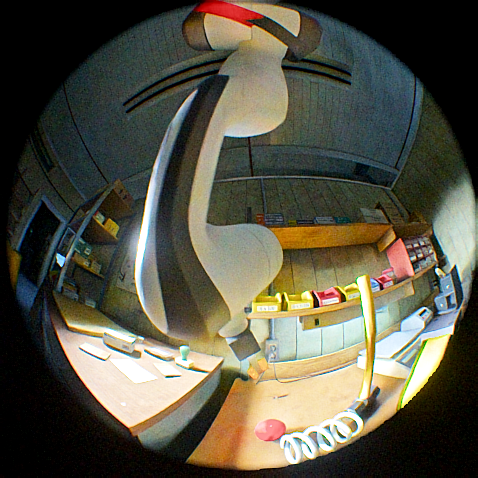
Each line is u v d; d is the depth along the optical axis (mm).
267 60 69
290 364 376
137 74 462
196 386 179
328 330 468
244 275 101
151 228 69
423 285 329
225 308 80
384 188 1009
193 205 71
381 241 584
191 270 68
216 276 81
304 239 642
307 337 474
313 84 757
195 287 66
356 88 549
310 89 832
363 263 624
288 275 680
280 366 378
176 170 61
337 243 666
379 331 353
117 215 1114
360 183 1067
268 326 541
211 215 1010
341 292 409
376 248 655
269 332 525
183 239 68
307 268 684
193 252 71
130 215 1120
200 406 156
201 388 209
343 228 548
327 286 604
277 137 1496
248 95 75
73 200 1672
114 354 160
